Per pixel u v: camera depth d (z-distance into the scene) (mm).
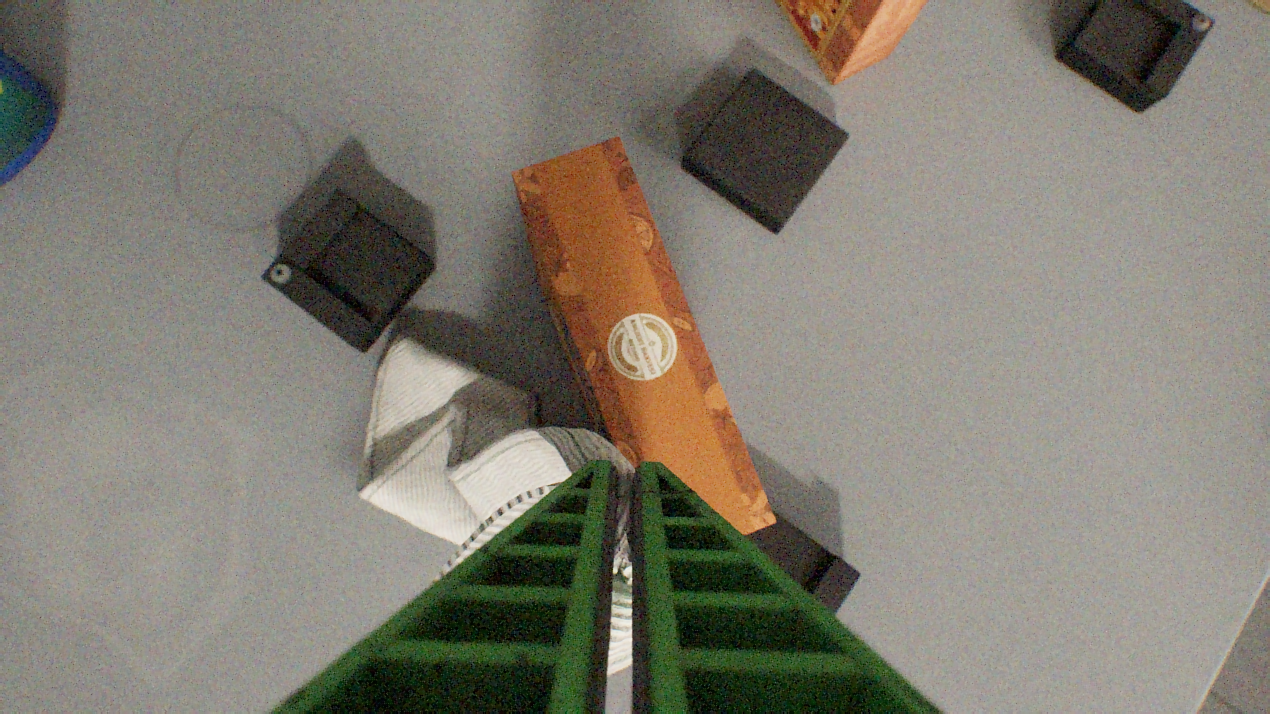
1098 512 353
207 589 327
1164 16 381
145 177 359
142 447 336
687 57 384
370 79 373
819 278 366
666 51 384
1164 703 339
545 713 70
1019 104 389
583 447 171
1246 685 1224
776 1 392
